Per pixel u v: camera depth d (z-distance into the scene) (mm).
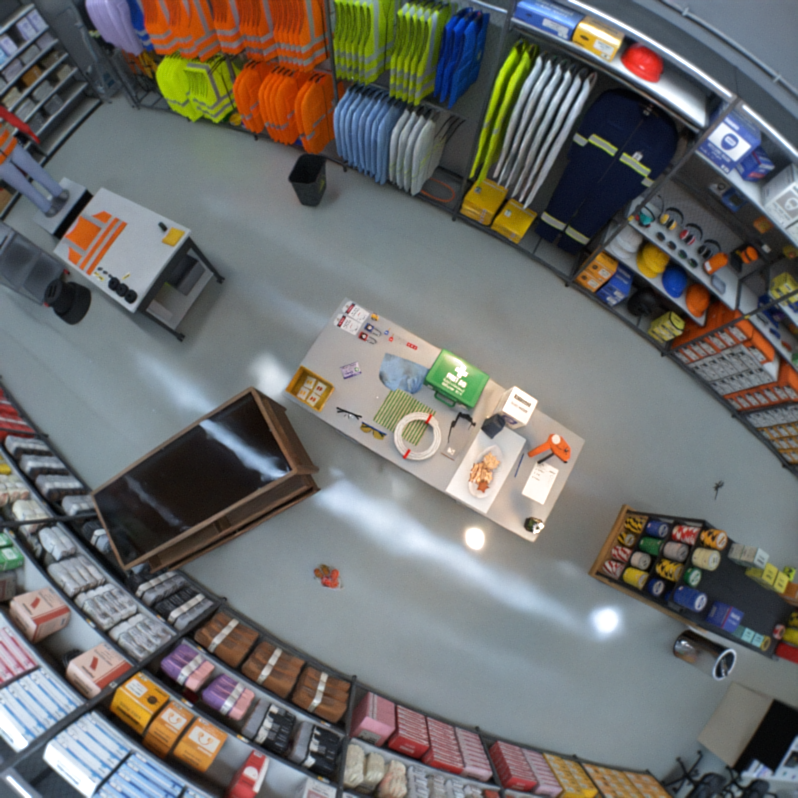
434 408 2080
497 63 1564
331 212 3230
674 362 3036
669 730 2374
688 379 3010
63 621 1349
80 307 2956
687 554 1934
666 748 2327
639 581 2155
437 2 1430
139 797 730
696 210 1982
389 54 1977
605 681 2528
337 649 2611
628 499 2823
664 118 1452
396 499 2824
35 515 1834
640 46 1114
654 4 996
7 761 511
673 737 2351
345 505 2812
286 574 2713
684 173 1762
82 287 2984
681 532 2008
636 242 2365
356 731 2059
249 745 1321
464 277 3128
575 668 2564
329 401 2081
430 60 1770
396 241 3180
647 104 1428
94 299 3090
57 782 734
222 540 2549
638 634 2604
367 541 2768
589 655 2584
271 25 1871
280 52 2007
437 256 3159
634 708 2455
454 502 2823
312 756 1469
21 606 1151
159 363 2981
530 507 1993
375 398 2086
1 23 1771
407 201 3257
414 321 3055
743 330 2101
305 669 2442
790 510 2771
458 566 2739
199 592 2665
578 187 2289
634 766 2307
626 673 2535
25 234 3267
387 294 3092
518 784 1842
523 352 3024
